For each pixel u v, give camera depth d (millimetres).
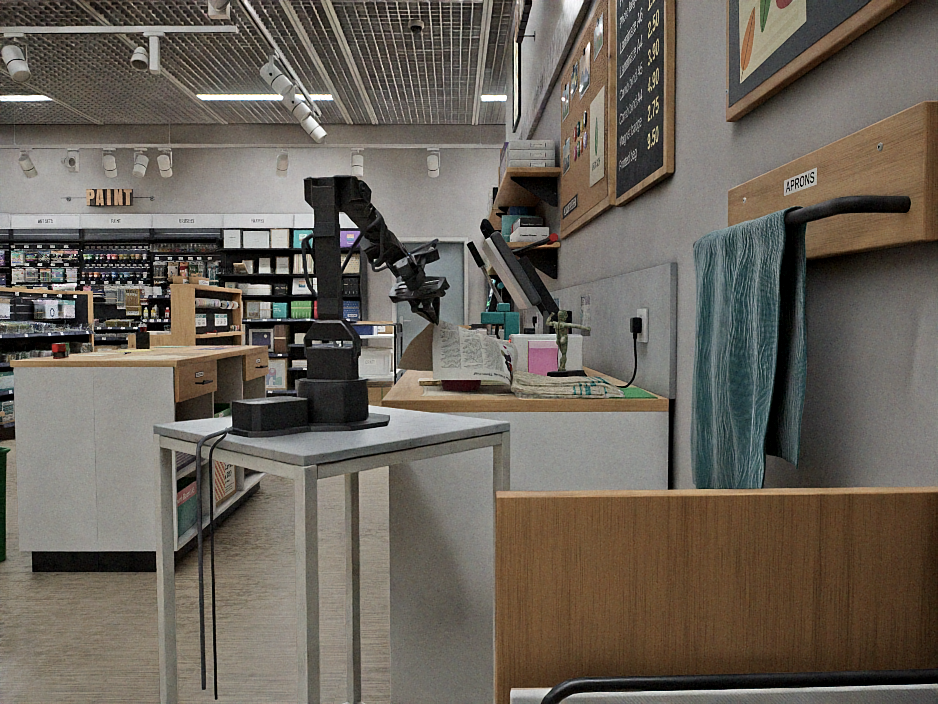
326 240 1378
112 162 7756
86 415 3211
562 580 709
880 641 720
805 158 1024
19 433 3207
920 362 806
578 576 710
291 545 3639
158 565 1407
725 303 1107
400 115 9465
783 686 592
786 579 715
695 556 712
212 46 6949
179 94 8463
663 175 1736
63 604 2874
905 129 793
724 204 1397
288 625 2693
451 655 1719
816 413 1042
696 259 1221
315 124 6287
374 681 2279
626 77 2083
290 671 2342
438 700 1723
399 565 1707
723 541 712
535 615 710
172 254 9774
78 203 9781
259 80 7978
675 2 1695
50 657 2422
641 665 715
